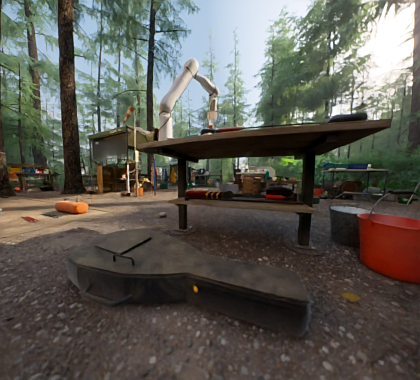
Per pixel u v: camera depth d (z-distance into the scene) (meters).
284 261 0.741
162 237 0.768
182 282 0.468
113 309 0.442
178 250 0.627
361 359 0.306
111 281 0.457
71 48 3.897
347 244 0.893
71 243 0.901
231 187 3.484
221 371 0.294
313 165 0.829
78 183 4.407
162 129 0.910
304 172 0.860
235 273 0.469
